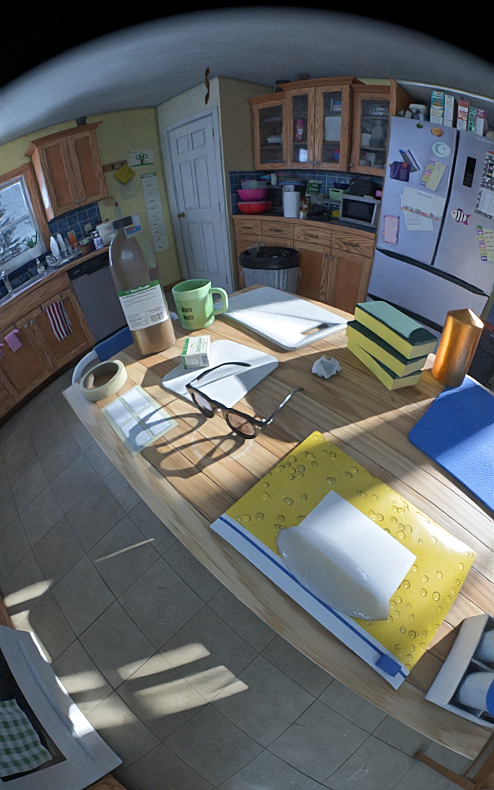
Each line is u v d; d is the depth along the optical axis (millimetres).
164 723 799
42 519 1281
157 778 641
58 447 1555
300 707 850
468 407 407
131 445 378
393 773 632
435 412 398
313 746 751
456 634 234
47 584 1090
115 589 1104
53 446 1563
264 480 333
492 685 133
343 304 1901
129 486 1386
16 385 1628
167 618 1047
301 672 929
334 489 314
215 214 1801
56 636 956
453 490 329
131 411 415
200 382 439
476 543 288
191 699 867
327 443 358
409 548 273
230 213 1747
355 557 271
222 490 338
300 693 882
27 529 1245
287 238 1726
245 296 612
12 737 307
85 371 1991
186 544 303
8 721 343
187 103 750
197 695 877
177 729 789
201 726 803
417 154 623
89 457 1498
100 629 1001
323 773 675
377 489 314
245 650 983
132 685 879
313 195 1506
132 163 1280
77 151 736
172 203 1901
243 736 784
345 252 1529
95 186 1133
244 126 1029
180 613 1060
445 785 529
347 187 1307
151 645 982
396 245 1203
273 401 415
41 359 1699
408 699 204
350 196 1294
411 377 418
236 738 779
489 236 764
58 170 778
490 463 345
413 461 354
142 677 903
